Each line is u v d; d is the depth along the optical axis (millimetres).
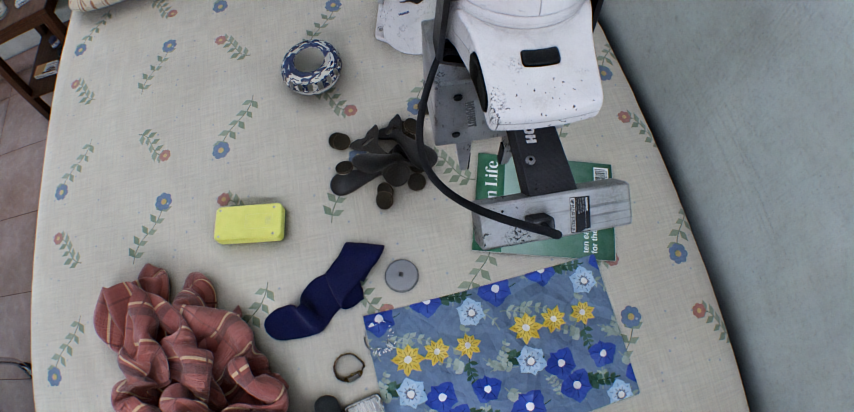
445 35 276
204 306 838
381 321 854
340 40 1105
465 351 832
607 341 829
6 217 1518
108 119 1060
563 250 895
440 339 842
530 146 288
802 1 577
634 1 1065
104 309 817
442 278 887
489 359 825
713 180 921
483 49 258
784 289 745
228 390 807
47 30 1635
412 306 866
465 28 263
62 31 1313
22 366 1251
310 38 1113
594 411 784
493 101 255
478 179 955
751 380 864
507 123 260
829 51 551
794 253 710
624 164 968
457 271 891
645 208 928
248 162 994
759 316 826
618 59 1216
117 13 1185
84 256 923
